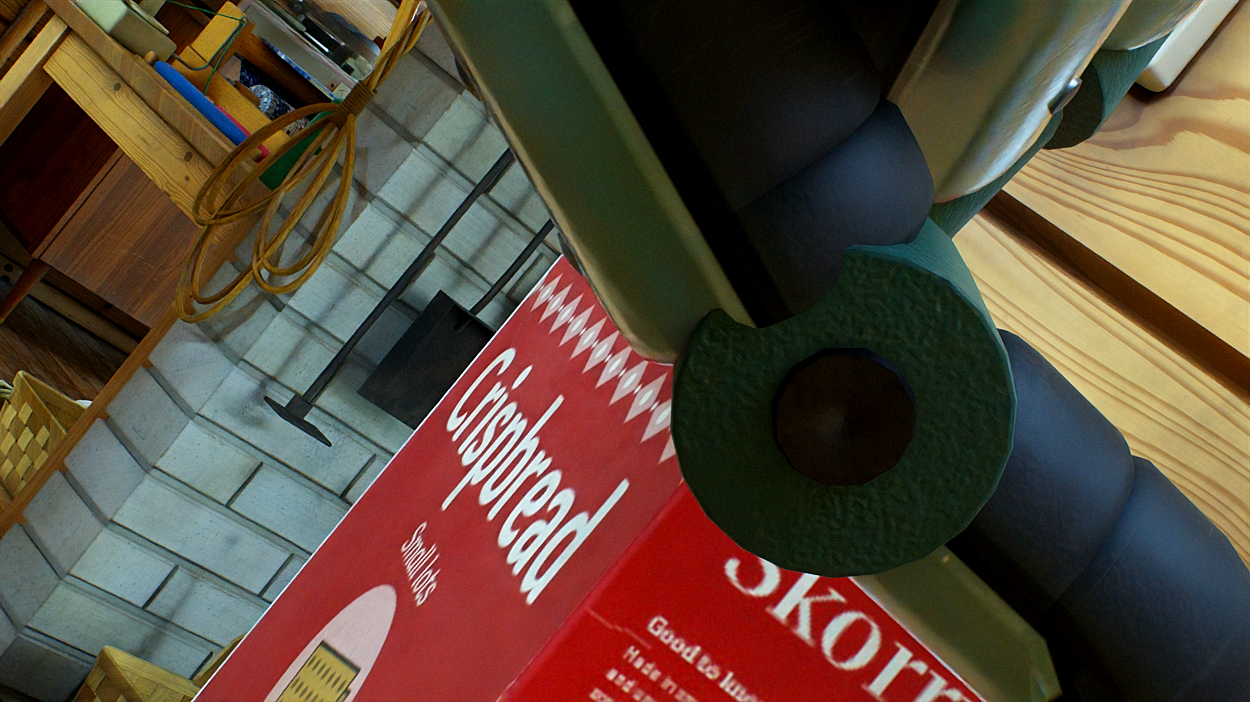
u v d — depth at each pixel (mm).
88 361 4903
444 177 2494
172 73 2801
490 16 91
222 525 2562
